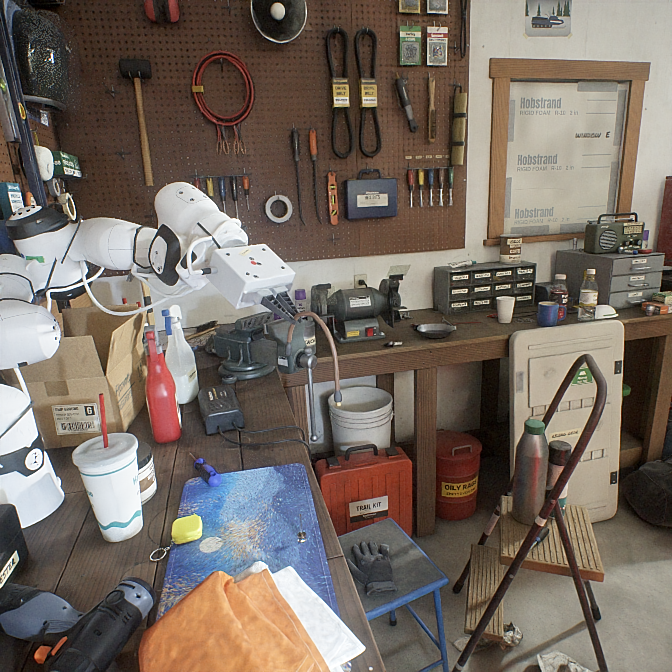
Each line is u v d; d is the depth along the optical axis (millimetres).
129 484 766
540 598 1758
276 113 1998
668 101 2448
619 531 2078
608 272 2148
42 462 857
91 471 729
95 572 715
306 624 581
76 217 1923
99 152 1881
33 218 964
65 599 667
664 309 2085
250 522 809
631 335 2094
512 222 2433
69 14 1737
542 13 2172
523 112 2290
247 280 708
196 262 762
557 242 2514
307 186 2108
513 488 1441
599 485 2092
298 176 2050
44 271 1009
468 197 2328
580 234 2500
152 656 518
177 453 1056
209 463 1008
